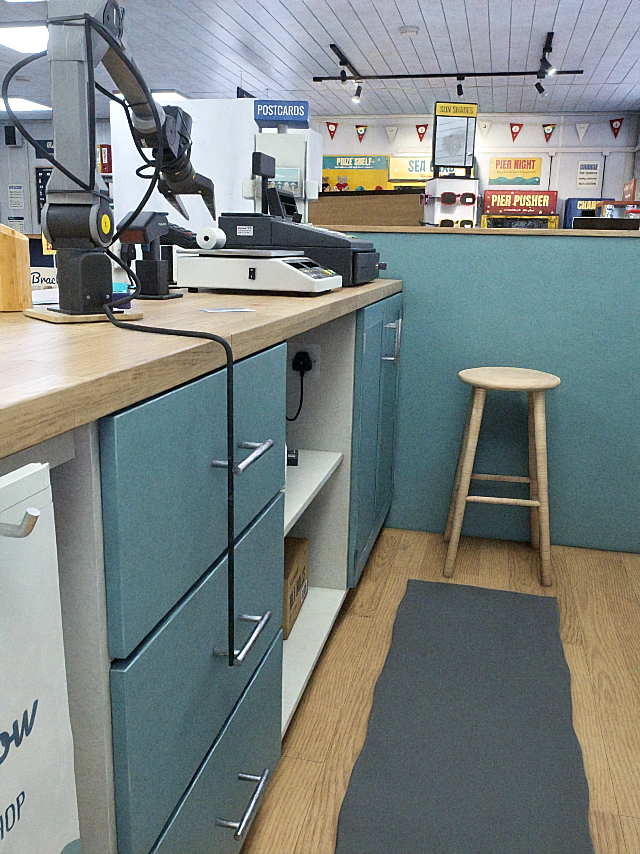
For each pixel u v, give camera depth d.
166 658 0.834
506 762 1.556
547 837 1.359
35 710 0.526
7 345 0.807
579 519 2.683
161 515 0.793
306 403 1.990
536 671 1.894
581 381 2.579
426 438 2.745
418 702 1.754
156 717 0.819
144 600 0.767
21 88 6.814
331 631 2.079
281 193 2.277
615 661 1.960
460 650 1.984
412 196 3.308
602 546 2.685
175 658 0.860
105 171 8.272
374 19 4.491
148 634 0.806
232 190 4.309
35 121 8.570
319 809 1.422
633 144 7.261
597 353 2.547
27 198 8.810
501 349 2.616
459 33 4.743
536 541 2.672
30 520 0.453
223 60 5.589
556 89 6.326
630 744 1.631
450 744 1.608
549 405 2.620
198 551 0.906
